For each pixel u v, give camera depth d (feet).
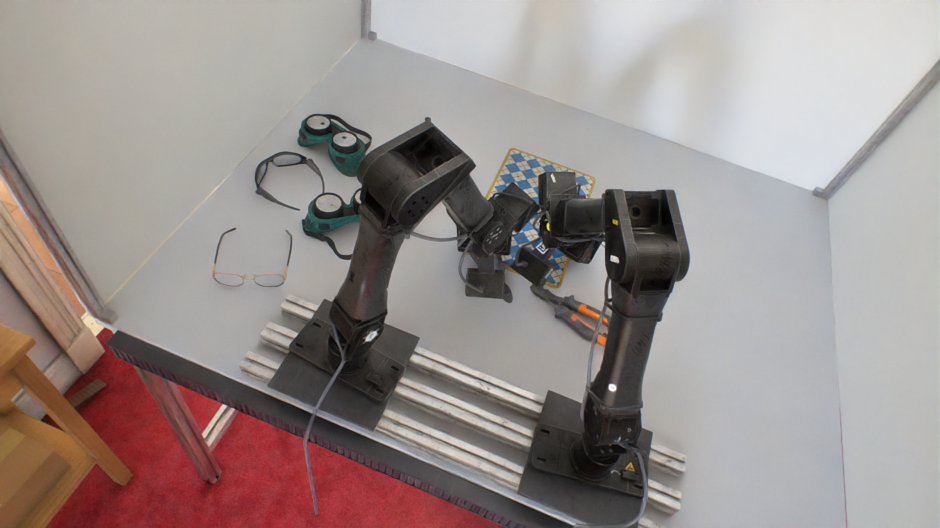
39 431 4.981
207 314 3.409
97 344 6.071
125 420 5.837
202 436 4.892
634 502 2.983
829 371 3.818
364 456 3.056
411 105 4.854
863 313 3.794
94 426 5.759
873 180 4.301
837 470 3.393
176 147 3.443
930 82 4.007
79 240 2.986
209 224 3.806
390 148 2.375
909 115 4.157
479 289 3.271
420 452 3.099
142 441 5.740
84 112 2.721
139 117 3.068
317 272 3.701
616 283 2.513
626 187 4.625
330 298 3.598
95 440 4.759
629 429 2.735
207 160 3.786
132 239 3.373
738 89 4.552
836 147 4.610
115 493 5.425
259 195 4.018
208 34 3.343
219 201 3.935
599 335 3.613
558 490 2.963
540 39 4.826
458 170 2.364
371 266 2.579
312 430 3.096
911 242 3.587
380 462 3.046
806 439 3.487
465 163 2.364
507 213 3.208
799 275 4.313
